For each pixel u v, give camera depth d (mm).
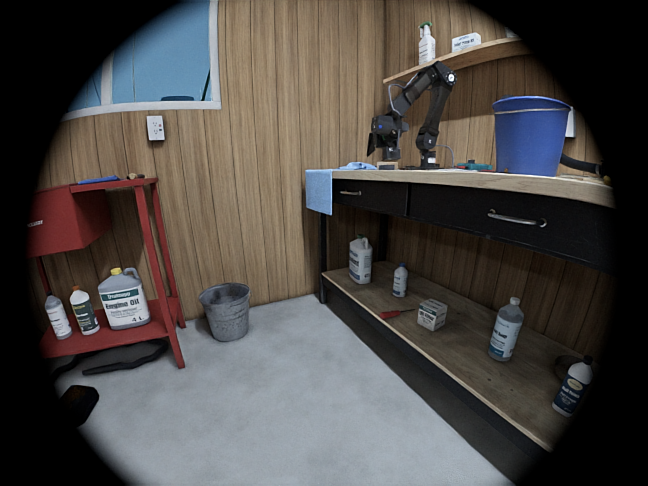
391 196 990
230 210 1546
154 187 1266
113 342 1053
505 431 680
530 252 1070
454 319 1168
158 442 836
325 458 813
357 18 1492
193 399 1041
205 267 1582
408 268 1822
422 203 856
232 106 1376
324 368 1230
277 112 1488
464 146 1277
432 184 806
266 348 1375
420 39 1357
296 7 1329
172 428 899
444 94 960
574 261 491
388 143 1035
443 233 1502
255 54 1335
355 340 1432
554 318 1003
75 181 1148
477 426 892
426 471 751
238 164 1487
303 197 1720
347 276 1668
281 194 1651
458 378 825
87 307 1074
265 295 1816
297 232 1777
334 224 1884
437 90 962
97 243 1281
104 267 1329
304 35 1404
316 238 1855
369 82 1668
